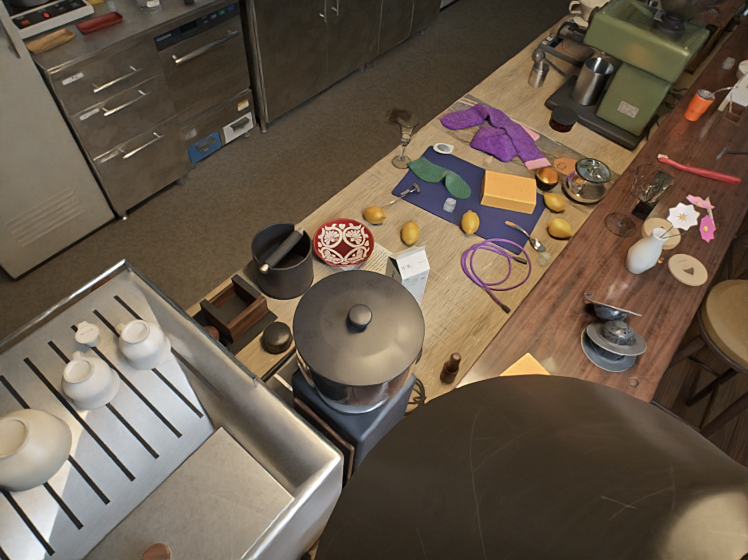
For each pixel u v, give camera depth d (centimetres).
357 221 134.4
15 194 191.9
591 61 171.3
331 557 18.7
